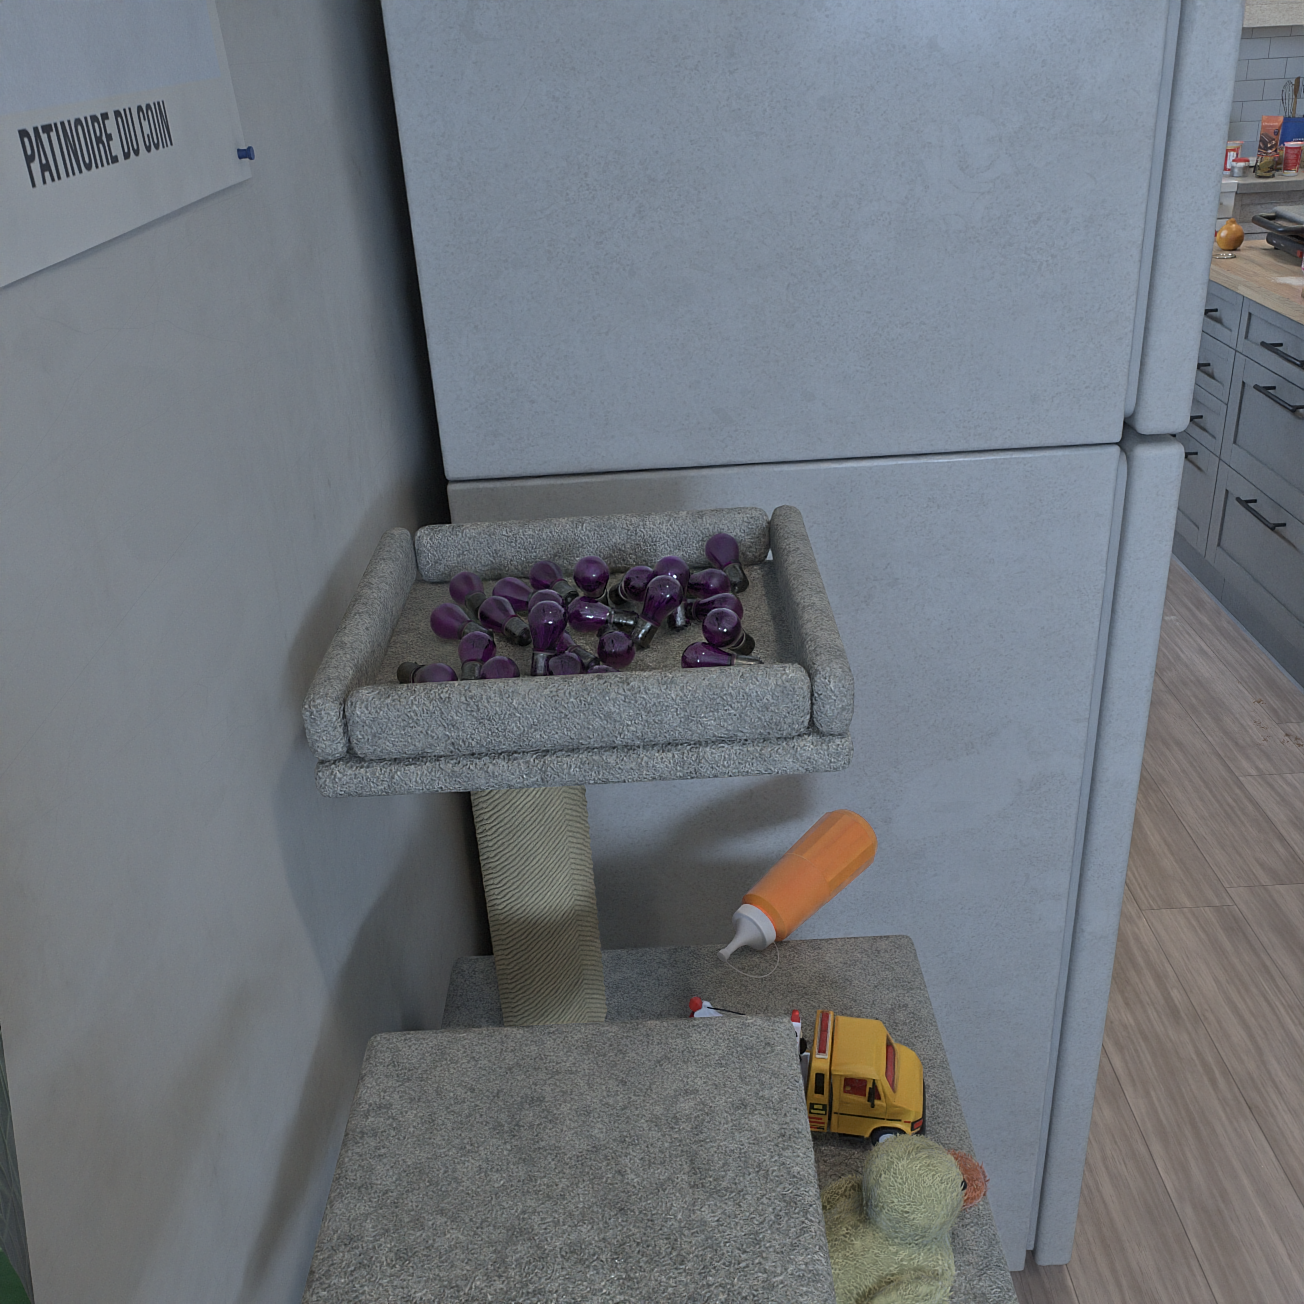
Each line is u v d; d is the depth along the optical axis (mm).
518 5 1014
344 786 746
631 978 1116
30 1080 477
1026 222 1094
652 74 1038
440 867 1306
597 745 738
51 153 528
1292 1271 1728
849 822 1185
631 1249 649
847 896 1422
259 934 743
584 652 820
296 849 823
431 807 1276
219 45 748
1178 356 1147
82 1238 510
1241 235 3396
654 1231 658
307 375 911
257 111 825
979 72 1039
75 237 547
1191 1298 1703
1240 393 3205
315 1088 835
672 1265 639
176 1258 599
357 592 859
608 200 1083
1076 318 1131
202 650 678
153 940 595
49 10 532
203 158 711
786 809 1368
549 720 727
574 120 1054
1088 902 1430
